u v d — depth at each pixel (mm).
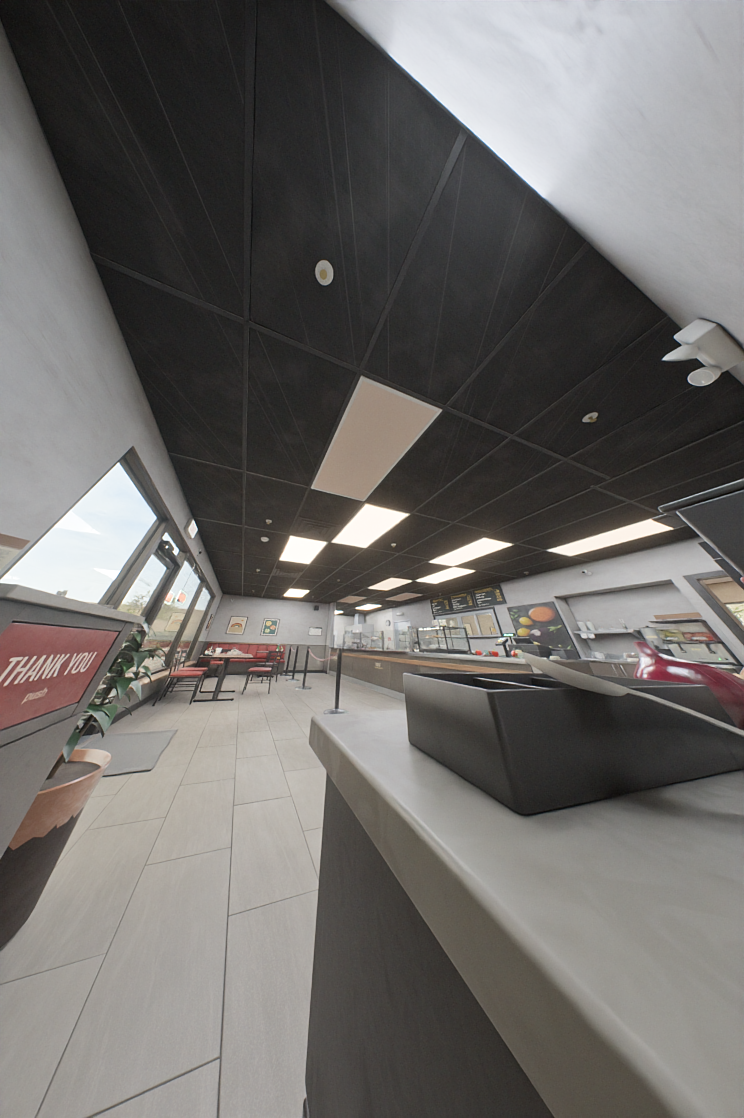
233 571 5183
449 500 2470
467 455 1892
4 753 494
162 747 1881
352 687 4954
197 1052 496
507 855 83
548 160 612
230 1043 508
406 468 2050
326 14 583
